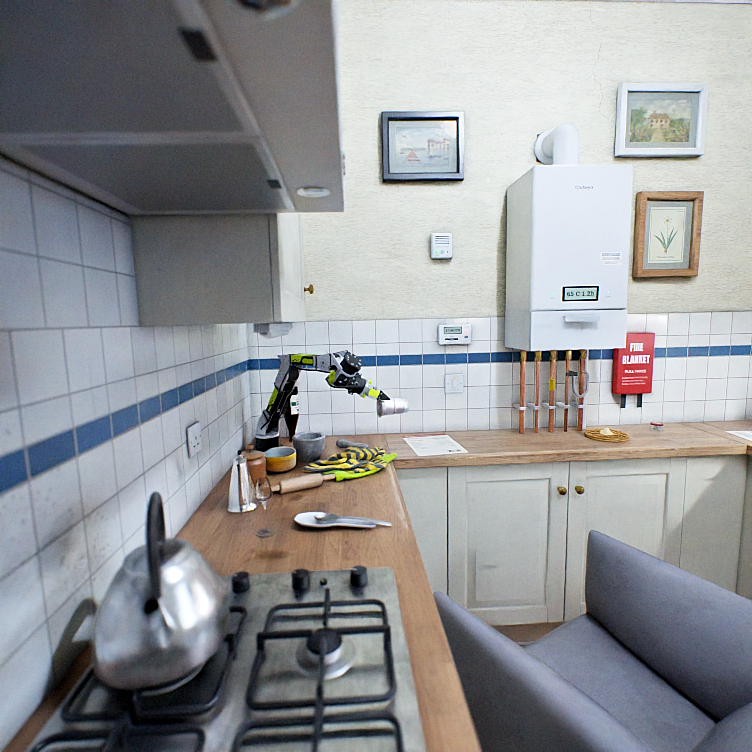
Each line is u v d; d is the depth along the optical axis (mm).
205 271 932
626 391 2013
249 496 1232
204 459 1325
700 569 1814
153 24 323
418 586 863
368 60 1826
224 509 1242
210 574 672
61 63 367
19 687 575
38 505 621
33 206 629
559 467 1722
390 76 1838
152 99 430
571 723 761
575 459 1690
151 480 973
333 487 1387
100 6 303
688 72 1899
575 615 1807
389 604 801
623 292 1702
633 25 1863
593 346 1722
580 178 1639
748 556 1772
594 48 1867
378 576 890
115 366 838
